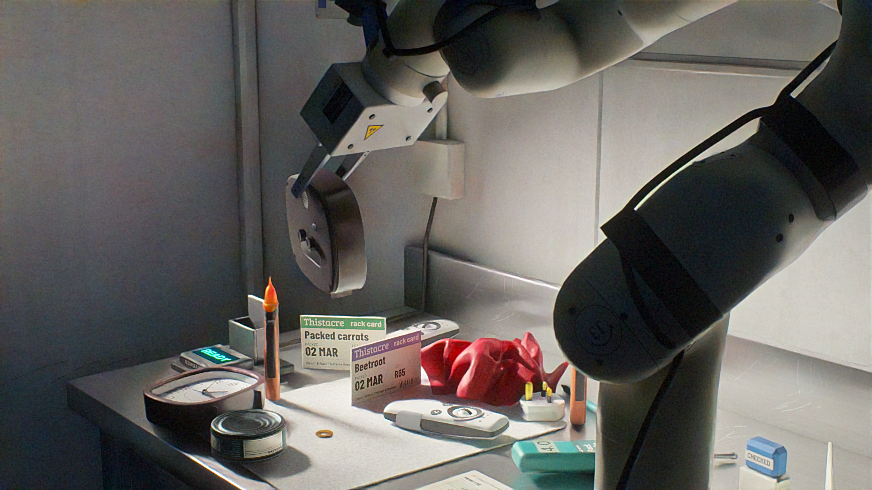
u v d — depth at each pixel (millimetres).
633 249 792
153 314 2228
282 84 2194
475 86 987
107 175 2121
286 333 1773
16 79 1985
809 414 1360
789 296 1409
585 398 1401
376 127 1102
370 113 1072
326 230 1145
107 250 2145
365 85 1081
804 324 1398
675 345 805
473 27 971
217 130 2252
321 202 1144
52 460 2143
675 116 1502
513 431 1376
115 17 2081
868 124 773
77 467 2178
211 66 2221
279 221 2269
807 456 1312
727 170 769
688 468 906
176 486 1395
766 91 1394
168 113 2179
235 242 2320
